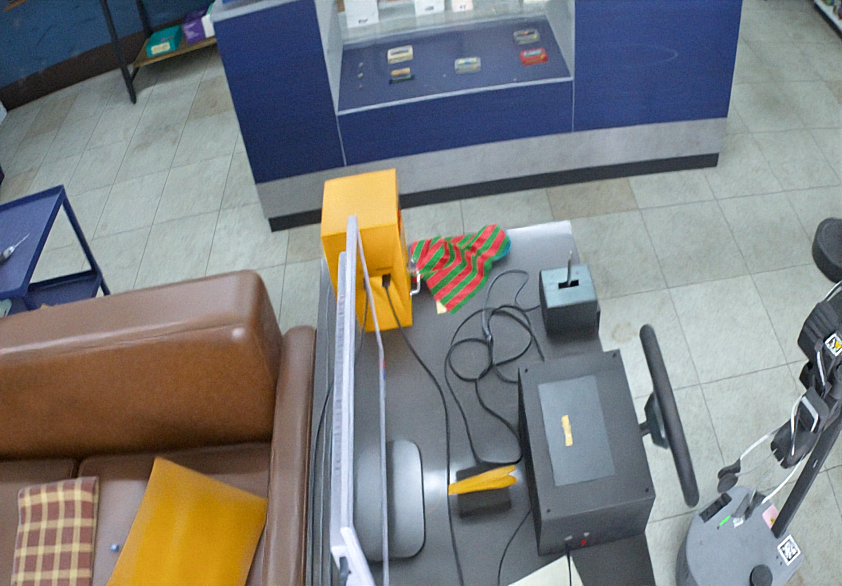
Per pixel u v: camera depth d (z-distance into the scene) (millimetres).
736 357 2160
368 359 1101
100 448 1763
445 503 1184
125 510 1598
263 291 1582
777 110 3018
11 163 3815
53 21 3995
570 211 2722
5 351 1528
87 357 1514
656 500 1896
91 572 1478
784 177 2698
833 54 3341
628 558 1063
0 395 1583
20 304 2175
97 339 1508
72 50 4169
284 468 1461
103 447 1761
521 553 1103
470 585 1081
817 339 934
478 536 1135
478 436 1261
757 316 2252
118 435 1724
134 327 1509
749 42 3458
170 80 4009
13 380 1549
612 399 1122
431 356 1394
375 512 990
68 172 3554
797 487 1441
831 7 3534
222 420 1675
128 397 1600
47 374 1536
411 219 2815
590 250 2571
